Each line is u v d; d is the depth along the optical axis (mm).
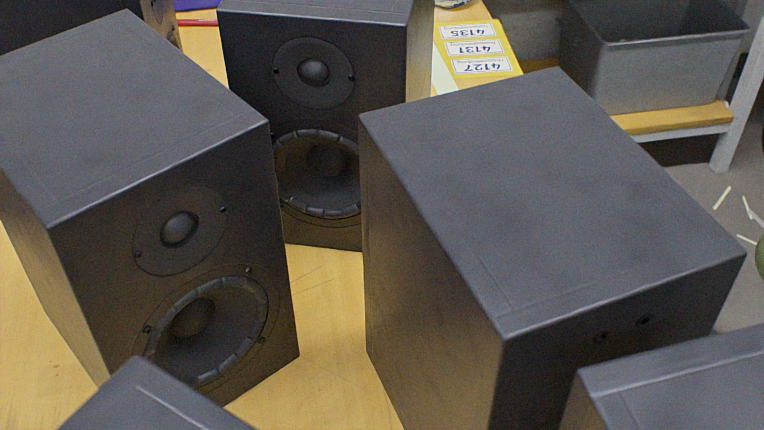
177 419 357
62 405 673
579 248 436
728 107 2129
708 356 382
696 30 2154
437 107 532
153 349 566
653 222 451
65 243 464
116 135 511
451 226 449
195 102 537
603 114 527
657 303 430
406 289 531
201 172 508
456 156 494
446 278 447
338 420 664
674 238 441
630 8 2165
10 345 720
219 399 661
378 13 625
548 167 487
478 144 503
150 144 504
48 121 523
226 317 634
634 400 364
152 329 557
